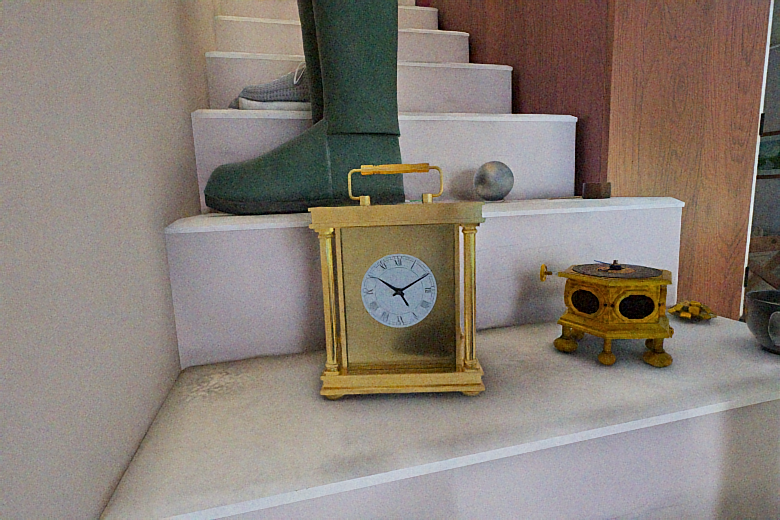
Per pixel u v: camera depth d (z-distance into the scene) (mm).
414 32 1305
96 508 275
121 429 325
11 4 225
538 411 377
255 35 1192
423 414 379
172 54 605
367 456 321
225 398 424
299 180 544
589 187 731
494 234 601
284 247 528
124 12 408
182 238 496
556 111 994
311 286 544
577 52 912
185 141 649
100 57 340
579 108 919
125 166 378
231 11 1399
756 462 422
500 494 345
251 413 392
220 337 524
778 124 4097
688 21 854
